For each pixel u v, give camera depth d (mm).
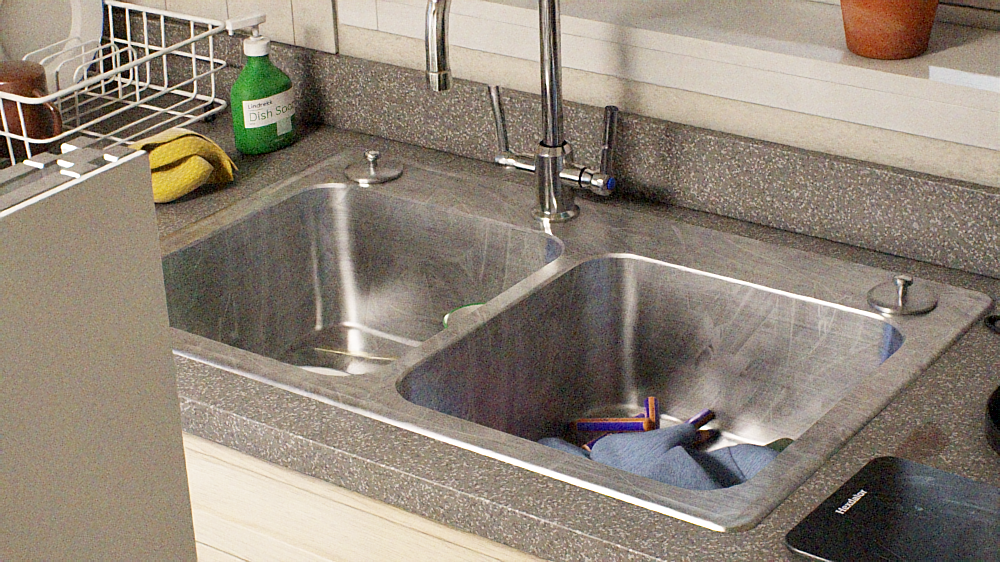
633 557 1573
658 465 1890
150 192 972
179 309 2140
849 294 1970
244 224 2202
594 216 2168
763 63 2074
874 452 1695
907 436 1717
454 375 1918
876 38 2015
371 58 2402
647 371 2107
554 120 2121
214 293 2181
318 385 1835
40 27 2478
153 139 2249
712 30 2134
